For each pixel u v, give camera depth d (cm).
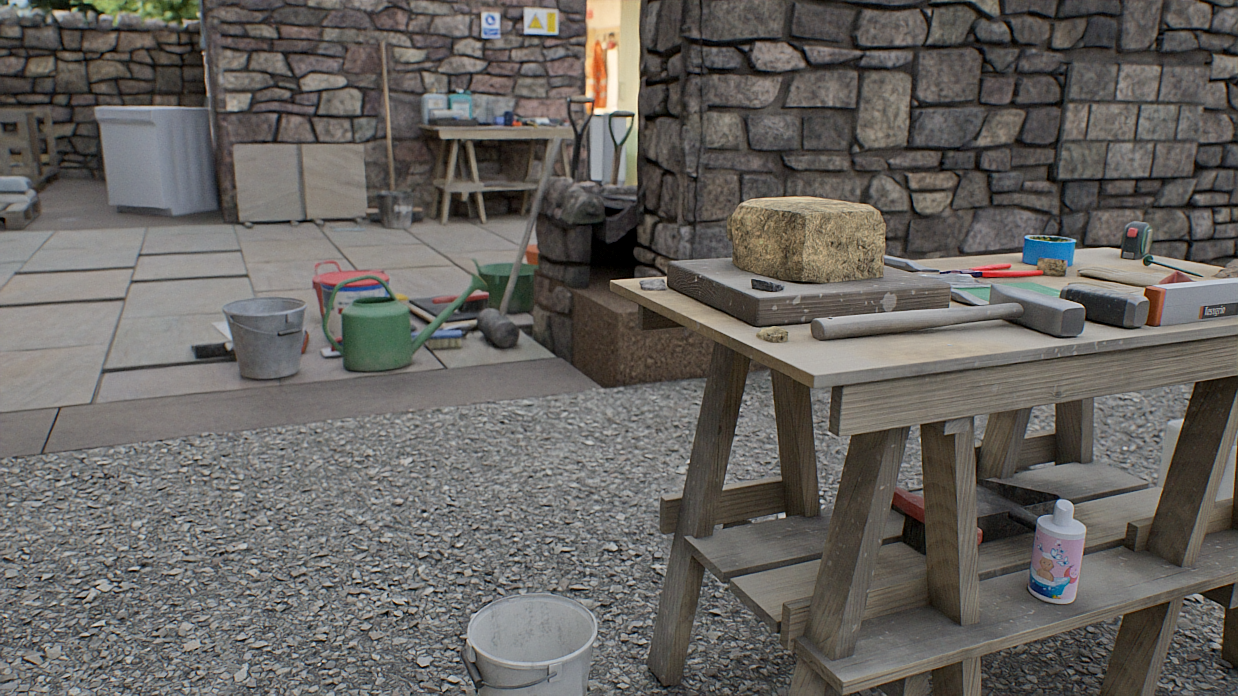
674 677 171.0
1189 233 459.5
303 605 195.6
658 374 352.2
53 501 242.2
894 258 175.5
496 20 785.8
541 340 413.3
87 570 208.6
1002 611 143.5
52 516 234.2
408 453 279.1
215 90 718.6
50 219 747.2
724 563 156.6
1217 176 455.5
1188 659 182.9
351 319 354.0
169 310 452.3
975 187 395.4
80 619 189.3
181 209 792.4
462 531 230.2
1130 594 149.2
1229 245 471.0
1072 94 402.5
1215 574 156.1
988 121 391.2
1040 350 122.5
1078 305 127.0
